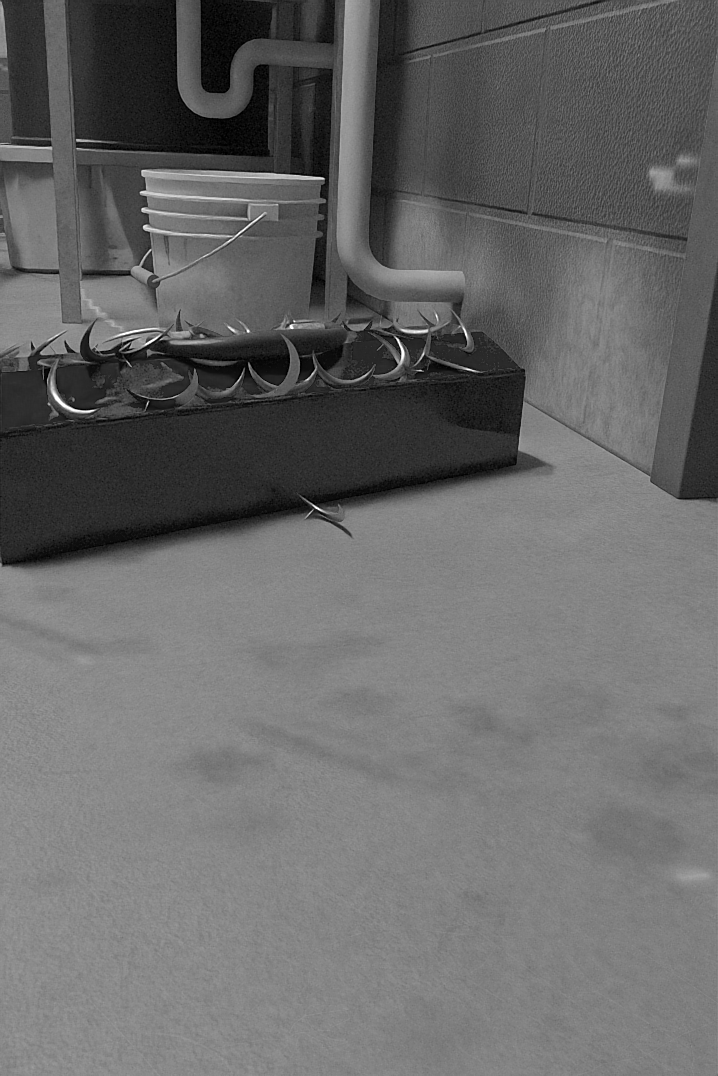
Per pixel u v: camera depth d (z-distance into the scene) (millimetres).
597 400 1030
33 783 451
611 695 549
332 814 440
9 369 710
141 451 712
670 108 878
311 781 462
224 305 1315
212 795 449
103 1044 323
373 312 1821
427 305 1538
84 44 2017
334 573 690
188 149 2112
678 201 872
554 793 462
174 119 2083
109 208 2090
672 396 877
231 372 780
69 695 524
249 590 658
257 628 606
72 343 1421
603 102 990
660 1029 338
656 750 499
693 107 845
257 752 482
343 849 418
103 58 2022
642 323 939
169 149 2096
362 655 580
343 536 757
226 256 1289
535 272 1159
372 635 604
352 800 450
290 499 805
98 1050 321
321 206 2203
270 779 462
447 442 889
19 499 670
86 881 393
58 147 1481
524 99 1167
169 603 634
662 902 397
